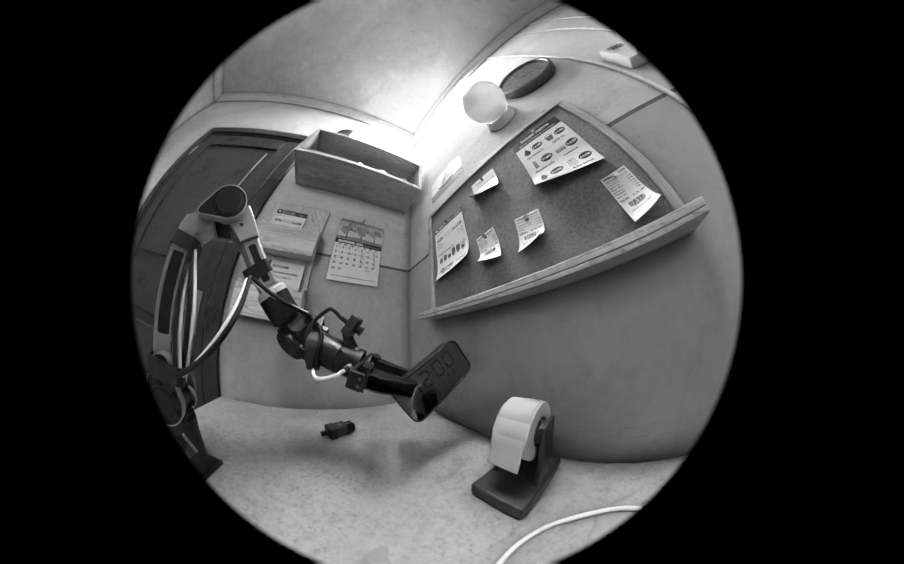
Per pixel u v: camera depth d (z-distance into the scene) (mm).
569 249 203
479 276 366
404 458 182
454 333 415
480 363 325
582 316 179
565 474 78
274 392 280
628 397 85
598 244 162
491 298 264
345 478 105
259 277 154
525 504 51
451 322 434
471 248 403
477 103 278
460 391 352
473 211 416
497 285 319
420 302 600
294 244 424
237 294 262
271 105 389
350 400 423
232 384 188
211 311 199
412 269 711
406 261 761
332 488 77
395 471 145
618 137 96
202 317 171
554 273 180
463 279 411
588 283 178
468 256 408
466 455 187
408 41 330
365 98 751
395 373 259
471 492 98
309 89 488
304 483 64
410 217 867
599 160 143
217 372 159
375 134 959
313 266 500
